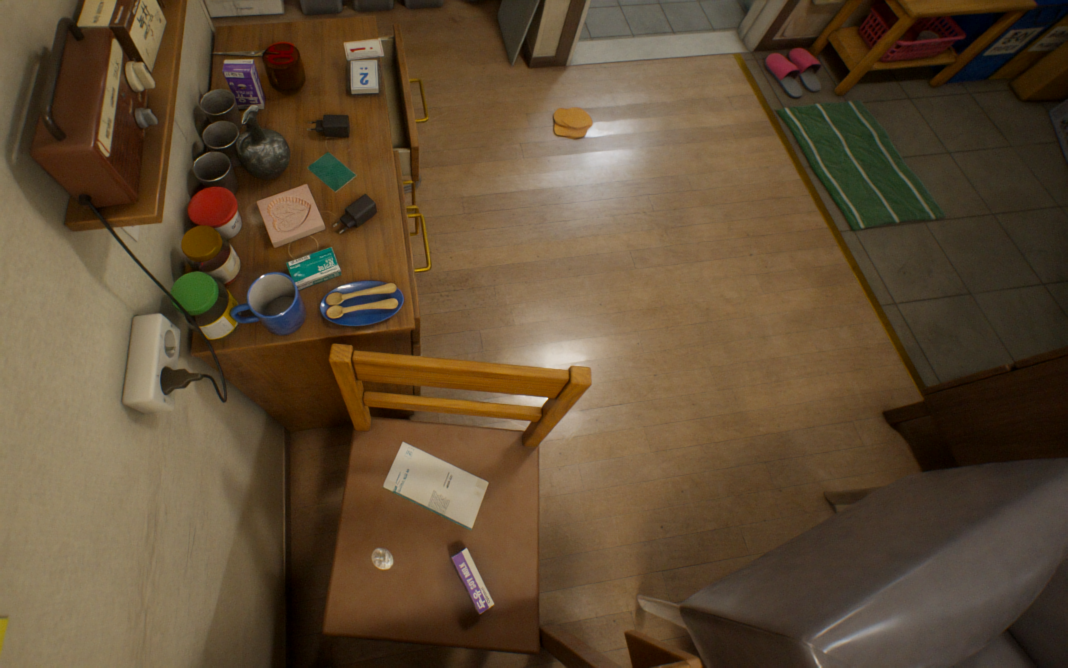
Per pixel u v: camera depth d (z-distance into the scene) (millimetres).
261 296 904
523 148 2147
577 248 1943
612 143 2177
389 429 1202
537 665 1369
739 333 1814
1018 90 2388
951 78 2382
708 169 2135
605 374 1729
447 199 2019
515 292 1852
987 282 1944
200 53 1165
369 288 960
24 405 510
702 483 1587
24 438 505
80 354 608
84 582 571
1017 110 2356
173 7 770
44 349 547
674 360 1760
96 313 649
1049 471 966
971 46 2225
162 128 668
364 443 1186
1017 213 2094
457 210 1998
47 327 555
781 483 1596
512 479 1163
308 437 1605
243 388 1142
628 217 2014
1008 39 2211
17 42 557
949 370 1782
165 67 715
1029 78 2347
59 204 599
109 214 608
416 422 1212
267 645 1186
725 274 1917
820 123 2265
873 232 2026
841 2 2286
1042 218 2088
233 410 1125
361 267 988
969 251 2003
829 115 2287
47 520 524
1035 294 1929
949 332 1846
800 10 2293
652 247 1957
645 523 1532
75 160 532
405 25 2453
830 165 2159
